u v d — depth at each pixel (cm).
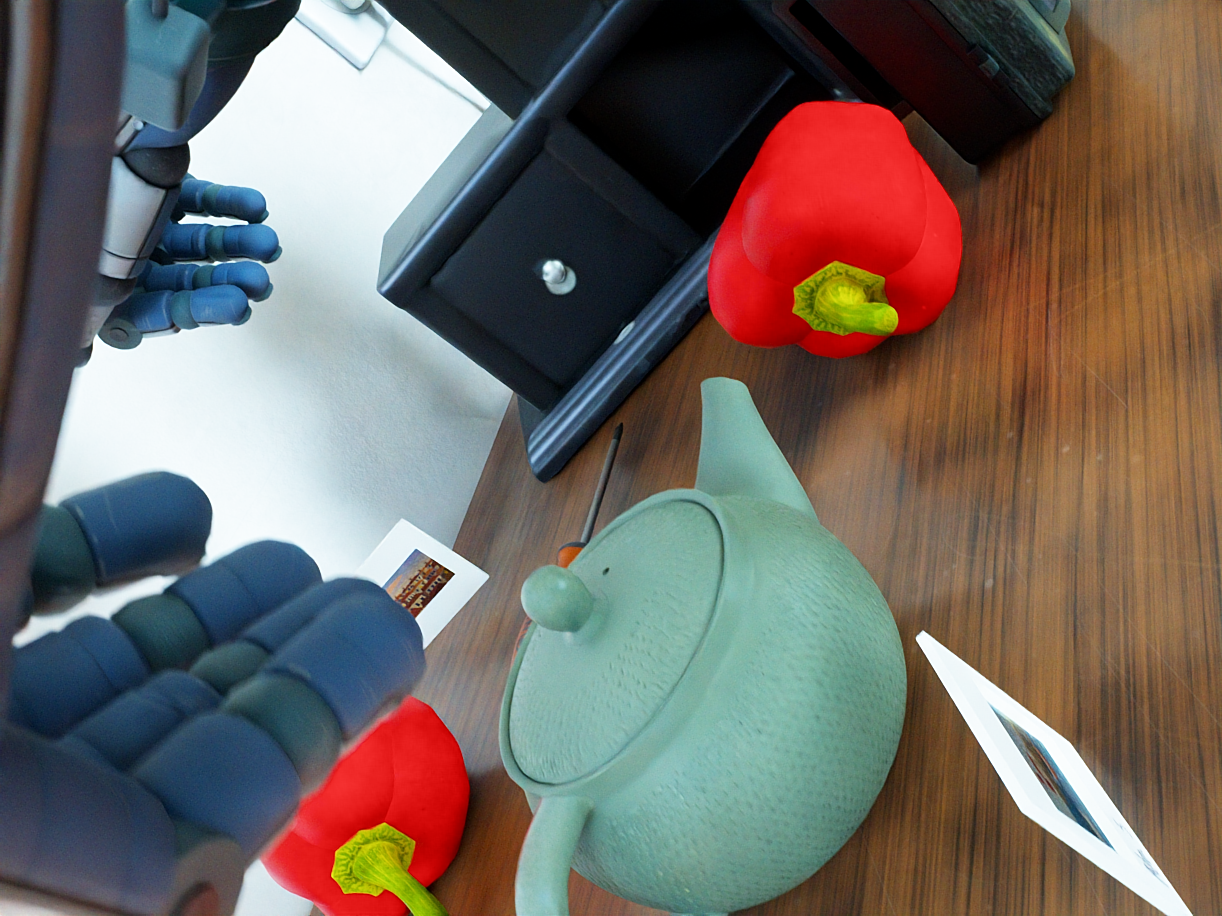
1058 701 28.3
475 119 80.9
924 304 39.3
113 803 9.1
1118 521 30.0
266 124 69.6
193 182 45.9
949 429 37.2
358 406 66.6
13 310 6.1
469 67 51.3
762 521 31.1
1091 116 40.9
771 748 27.7
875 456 39.3
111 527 15.3
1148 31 41.2
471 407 71.6
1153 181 36.4
